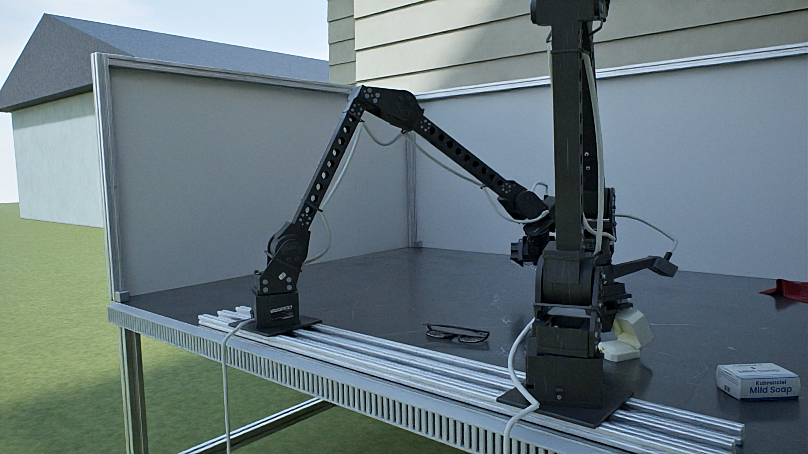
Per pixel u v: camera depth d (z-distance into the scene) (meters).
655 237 1.892
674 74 1.809
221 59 11.545
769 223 1.682
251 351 1.119
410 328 1.246
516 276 1.810
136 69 1.602
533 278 1.772
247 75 1.851
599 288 0.782
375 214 2.379
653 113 1.861
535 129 2.133
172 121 1.700
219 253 1.841
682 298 1.471
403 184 2.503
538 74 2.242
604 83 1.953
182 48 11.663
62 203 12.968
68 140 12.408
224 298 1.580
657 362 1.002
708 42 1.853
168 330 1.330
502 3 2.314
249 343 1.170
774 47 1.609
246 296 1.600
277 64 13.111
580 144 0.758
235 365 1.157
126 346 1.579
